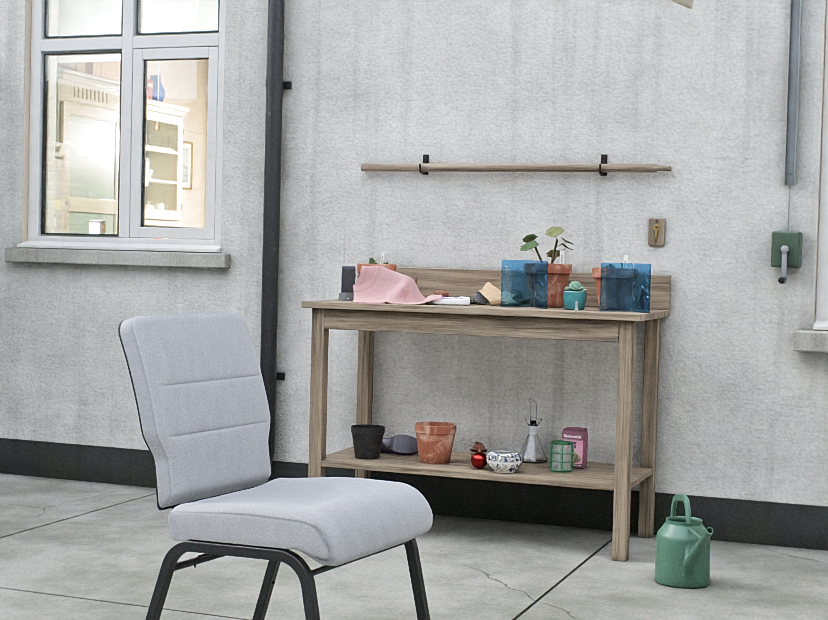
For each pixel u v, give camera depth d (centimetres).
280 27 574.6
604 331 483.8
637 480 498.5
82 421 620.4
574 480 491.1
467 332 501.2
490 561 478.6
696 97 523.3
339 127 573.8
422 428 520.5
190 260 593.2
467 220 555.8
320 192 577.5
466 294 553.8
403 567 465.9
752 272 517.8
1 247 633.0
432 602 419.8
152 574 446.4
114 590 424.2
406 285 525.1
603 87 535.4
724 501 523.2
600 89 535.8
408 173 563.9
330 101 574.9
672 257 528.0
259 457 360.5
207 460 341.2
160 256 598.2
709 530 427.0
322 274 578.2
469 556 485.7
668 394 529.8
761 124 515.3
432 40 558.9
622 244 534.4
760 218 516.3
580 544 511.0
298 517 310.1
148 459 608.7
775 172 514.0
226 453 348.2
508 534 526.1
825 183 512.1
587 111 537.8
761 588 448.6
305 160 579.5
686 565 444.6
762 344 517.3
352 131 571.9
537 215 545.8
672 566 446.7
